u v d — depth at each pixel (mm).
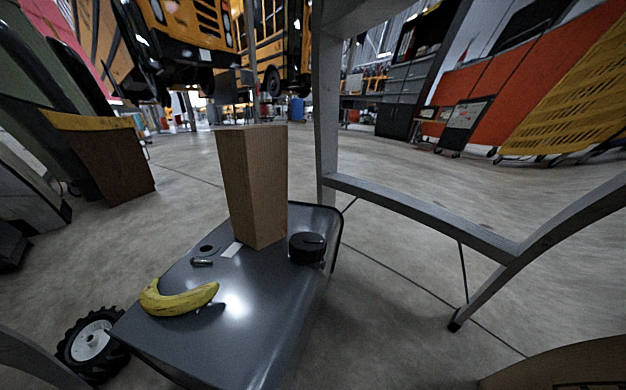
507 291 651
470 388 427
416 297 625
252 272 342
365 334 538
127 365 477
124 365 475
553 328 535
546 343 498
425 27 3006
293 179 1401
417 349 504
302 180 1385
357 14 239
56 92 907
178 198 1231
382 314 581
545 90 2679
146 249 830
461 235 348
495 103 2923
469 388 428
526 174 2202
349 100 4490
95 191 1391
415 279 682
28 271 779
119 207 1243
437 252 800
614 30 2015
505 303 610
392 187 1353
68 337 455
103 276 721
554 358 274
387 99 3518
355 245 813
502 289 658
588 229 1018
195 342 255
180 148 3103
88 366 404
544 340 505
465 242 349
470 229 344
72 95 1264
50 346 506
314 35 273
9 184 910
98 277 719
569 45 2543
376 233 883
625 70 2035
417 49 2966
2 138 1770
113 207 1258
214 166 1797
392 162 2005
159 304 256
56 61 1198
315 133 422
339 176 518
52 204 1081
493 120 3004
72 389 347
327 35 275
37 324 563
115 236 942
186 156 2387
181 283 328
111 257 809
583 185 1672
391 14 247
